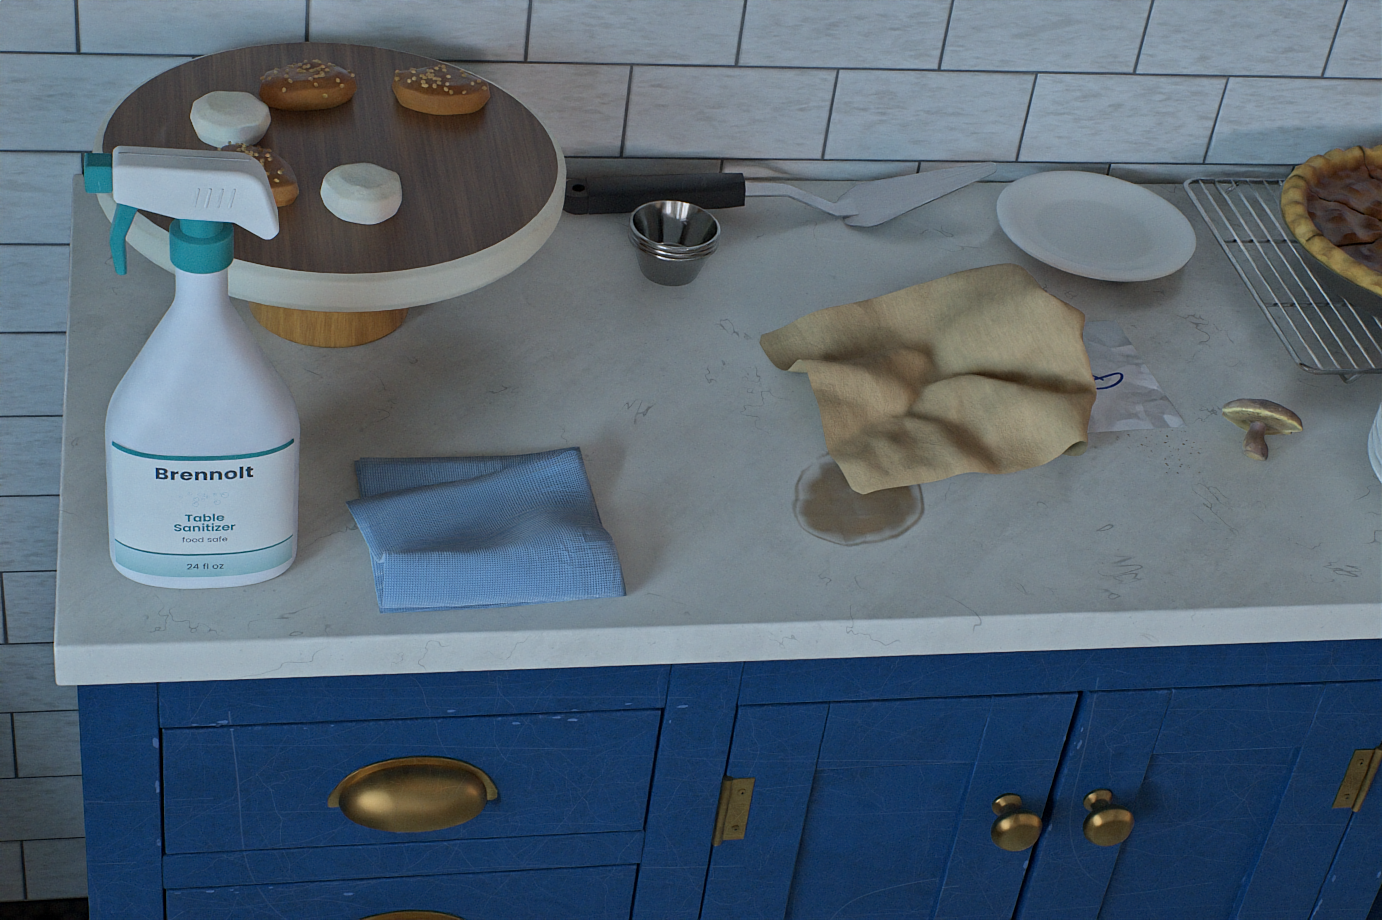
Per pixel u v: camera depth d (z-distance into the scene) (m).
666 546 1.440
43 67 1.640
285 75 1.553
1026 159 1.836
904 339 1.635
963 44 1.761
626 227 1.721
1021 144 1.829
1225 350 1.687
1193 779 1.602
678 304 1.650
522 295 1.635
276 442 1.309
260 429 1.300
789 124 1.777
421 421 1.509
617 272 1.673
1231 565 1.492
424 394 1.532
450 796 1.445
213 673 1.340
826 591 1.425
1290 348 1.671
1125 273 1.720
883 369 1.576
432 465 1.466
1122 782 1.579
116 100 1.665
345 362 1.549
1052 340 1.579
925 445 1.542
